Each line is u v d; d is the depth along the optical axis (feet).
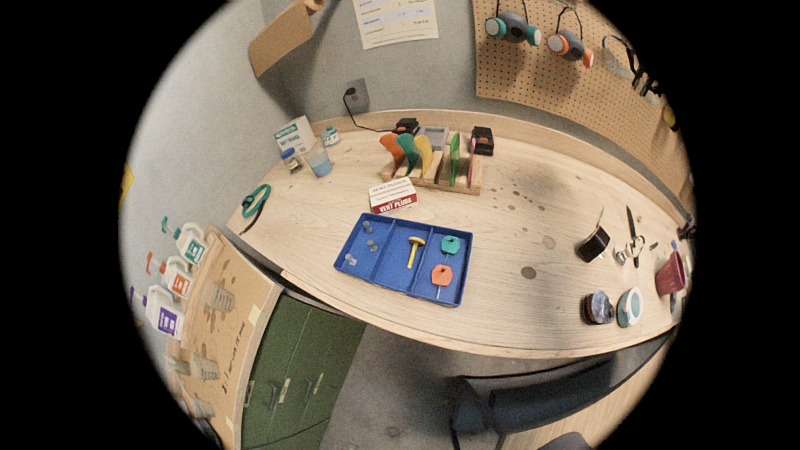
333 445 1.450
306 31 0.802
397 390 2.494
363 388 2.545
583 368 1.448
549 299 0.754
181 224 0.920
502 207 1.202
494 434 1.432
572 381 1.257
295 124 1.967
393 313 0.878
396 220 1.165
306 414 1.245
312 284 1.033
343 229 1.279
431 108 1.967
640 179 0.868
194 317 0.792
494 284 0.888
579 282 0.746
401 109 2.099
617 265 0.683
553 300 0.743
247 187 2.018
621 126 0.708
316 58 1.515
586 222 0.983
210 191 1.362
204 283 1.067
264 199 1.750
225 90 0.956
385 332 3.303
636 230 0.745
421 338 0.782
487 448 1.192
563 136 1.410
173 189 0.707
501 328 0.735
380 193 1.237
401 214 1.288
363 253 1.120
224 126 1.257
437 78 1.587
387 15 0.932
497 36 0.756
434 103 1.893
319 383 1.660
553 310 0.708
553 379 1.629
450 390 2.370
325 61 1.568
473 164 1.377
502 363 2.503
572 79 0.795
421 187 1.436
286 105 2.192
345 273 0.993
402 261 1.051
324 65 1.628
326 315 1.850
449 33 1.038
